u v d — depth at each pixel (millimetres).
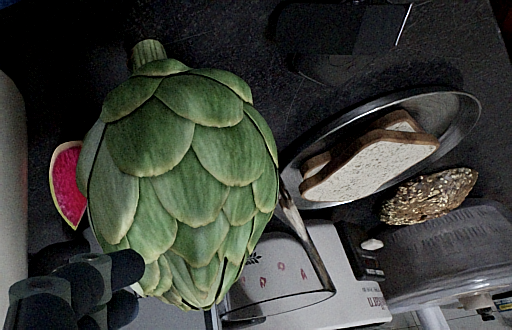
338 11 174
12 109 181
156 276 144
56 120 243
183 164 126
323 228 450
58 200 285
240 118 137
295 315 414
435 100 294
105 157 141
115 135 138
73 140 265
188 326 297
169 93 134
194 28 196
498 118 341
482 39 242
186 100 130
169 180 126
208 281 140
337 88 262
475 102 284
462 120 320
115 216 135
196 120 128
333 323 402
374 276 439
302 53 193
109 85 223
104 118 147
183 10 185
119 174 133
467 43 243
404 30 223
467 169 423
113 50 200
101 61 205
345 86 261
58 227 396
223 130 130
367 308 417
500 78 285
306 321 408
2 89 178
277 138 308
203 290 142
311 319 407
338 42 181
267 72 235
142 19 186
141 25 189
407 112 297
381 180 362
